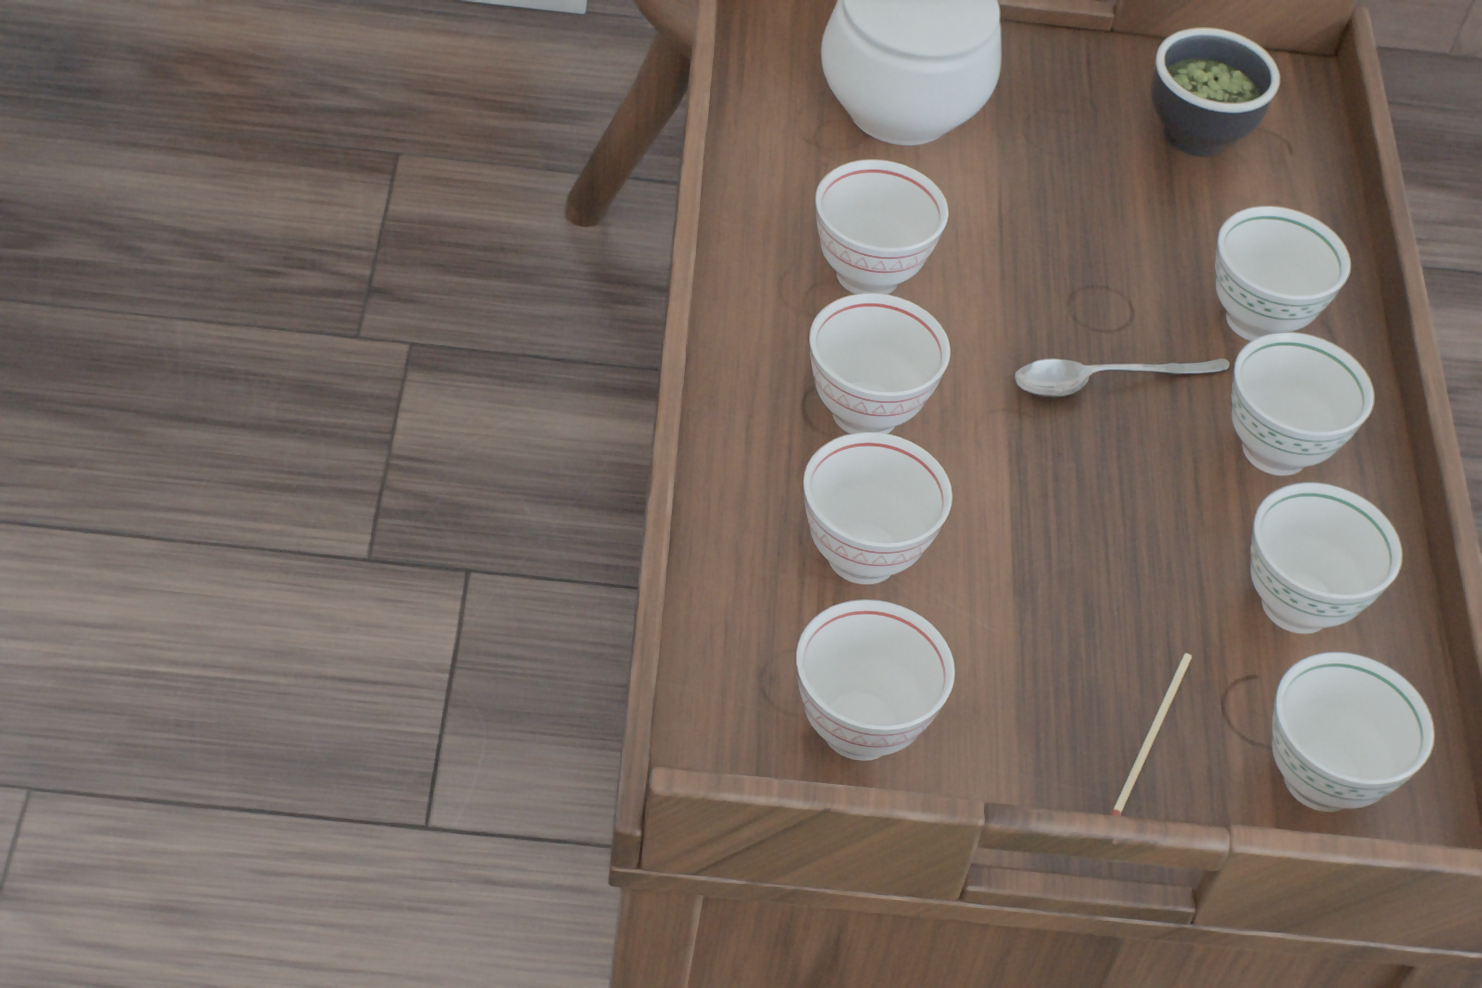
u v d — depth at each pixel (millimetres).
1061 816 829
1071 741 921
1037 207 1128
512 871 1303
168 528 1438
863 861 847
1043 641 953
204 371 1526
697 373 1033
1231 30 1218
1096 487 1012
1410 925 860
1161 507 1008
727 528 976
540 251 1631
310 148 1677
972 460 1015
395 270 1605
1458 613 962
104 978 1236
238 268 1591
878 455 964
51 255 1582
